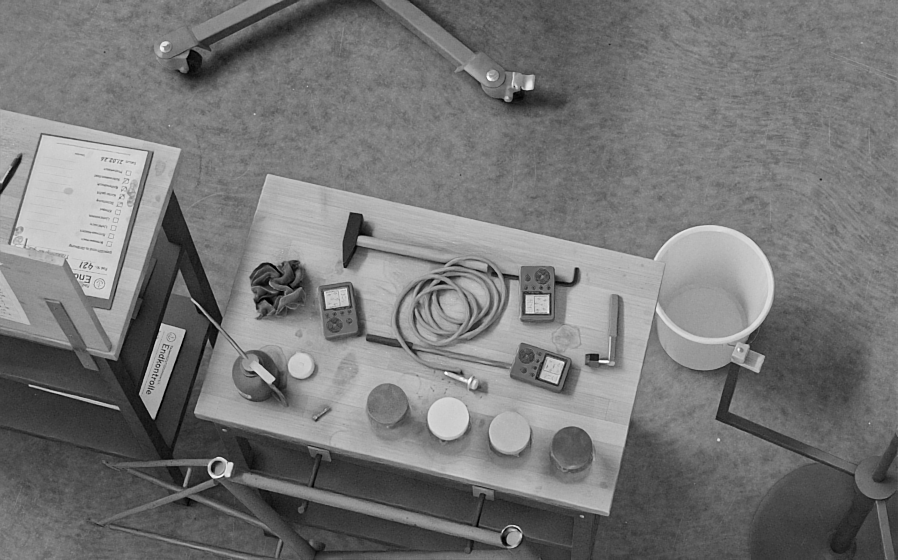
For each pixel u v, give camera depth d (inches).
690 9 196.61
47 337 143.28
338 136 193.02
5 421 171.12
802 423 180.46
